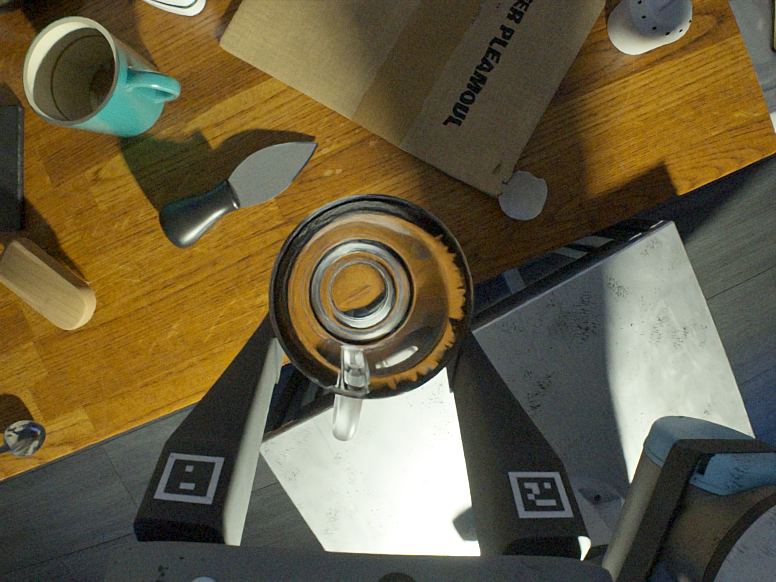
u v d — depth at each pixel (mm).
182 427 121
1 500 1474
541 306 444
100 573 1510
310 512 470
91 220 454
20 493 1470
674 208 1361
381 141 447
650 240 437
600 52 437
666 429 305
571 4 427
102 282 462
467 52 432
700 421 333
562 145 448
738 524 244
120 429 482
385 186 452
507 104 438
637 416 459
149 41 432
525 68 434
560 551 106
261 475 1459
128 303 465
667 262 440
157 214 454
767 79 687
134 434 1440
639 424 460
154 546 89
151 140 445
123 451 1448
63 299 422
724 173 452
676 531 272
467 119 439
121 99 362
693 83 440
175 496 103
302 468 463
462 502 469
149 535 102
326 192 453
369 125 438
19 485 1466
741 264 1384
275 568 87
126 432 1439
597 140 448
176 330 469
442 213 456
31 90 349
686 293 444
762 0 676
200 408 127
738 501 254
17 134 433
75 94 409
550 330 447
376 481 466
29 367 473
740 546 235
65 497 1470
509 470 118
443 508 470
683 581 263
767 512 239
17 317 466
